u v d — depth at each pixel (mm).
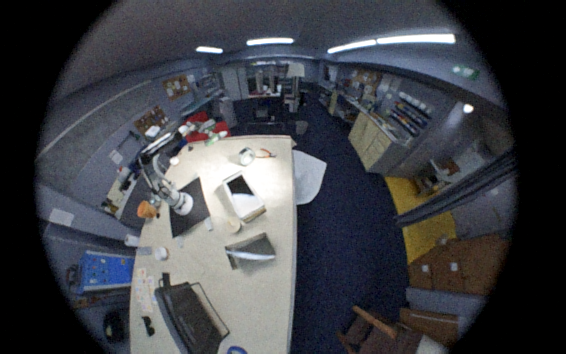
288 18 474
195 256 418
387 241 1011
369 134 1483
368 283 737
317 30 706
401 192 1457
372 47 624
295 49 1903
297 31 851
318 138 2303
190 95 1924
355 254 1014
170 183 510
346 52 1392
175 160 771
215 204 604
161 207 564
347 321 477
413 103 606
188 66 1325
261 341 167
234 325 216
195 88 1957
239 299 314
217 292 321
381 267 816
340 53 1639
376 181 1636
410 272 563
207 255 433
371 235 1118
